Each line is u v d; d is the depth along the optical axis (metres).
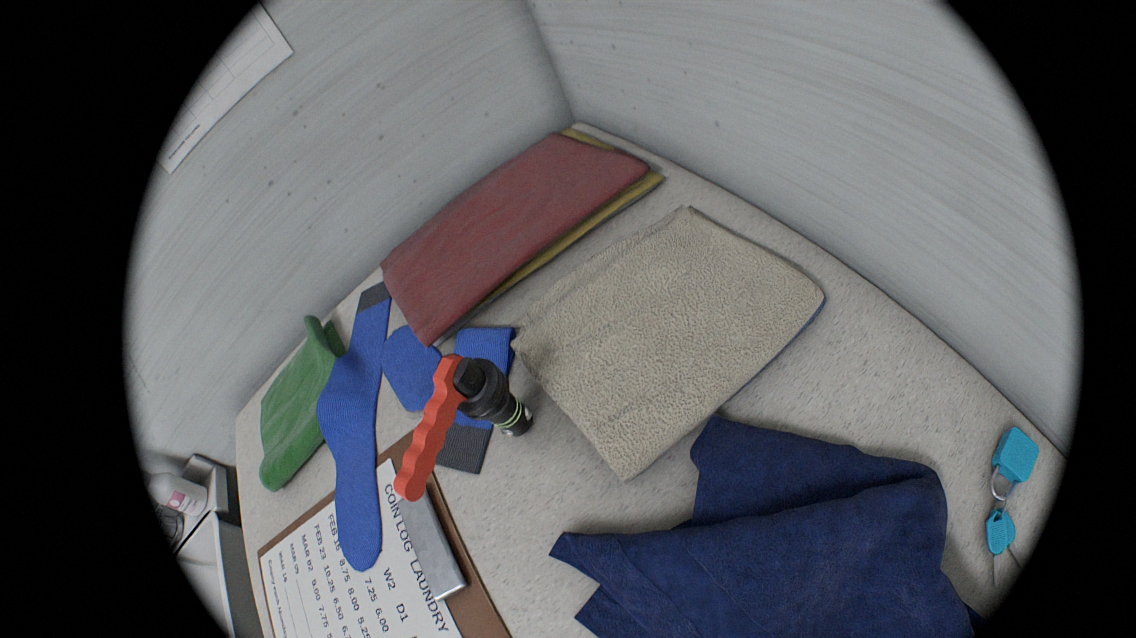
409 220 0.558
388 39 0.371
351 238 0.514
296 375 0.462
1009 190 0.149
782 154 0.317
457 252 0.451
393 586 0.288
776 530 0.210
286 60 0.308
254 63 0.282
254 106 0.315
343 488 0.352
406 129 0.469
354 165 0.453
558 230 0.414
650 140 0.484
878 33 0.160
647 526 0.274
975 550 0.182
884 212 0.259
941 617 0.142
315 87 0.354
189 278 0.364
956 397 0.242
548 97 0.561
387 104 0.429
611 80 0.445
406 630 0.263
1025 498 0.180
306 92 0.350
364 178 0.474
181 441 0.454
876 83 0.188
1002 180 0.150
